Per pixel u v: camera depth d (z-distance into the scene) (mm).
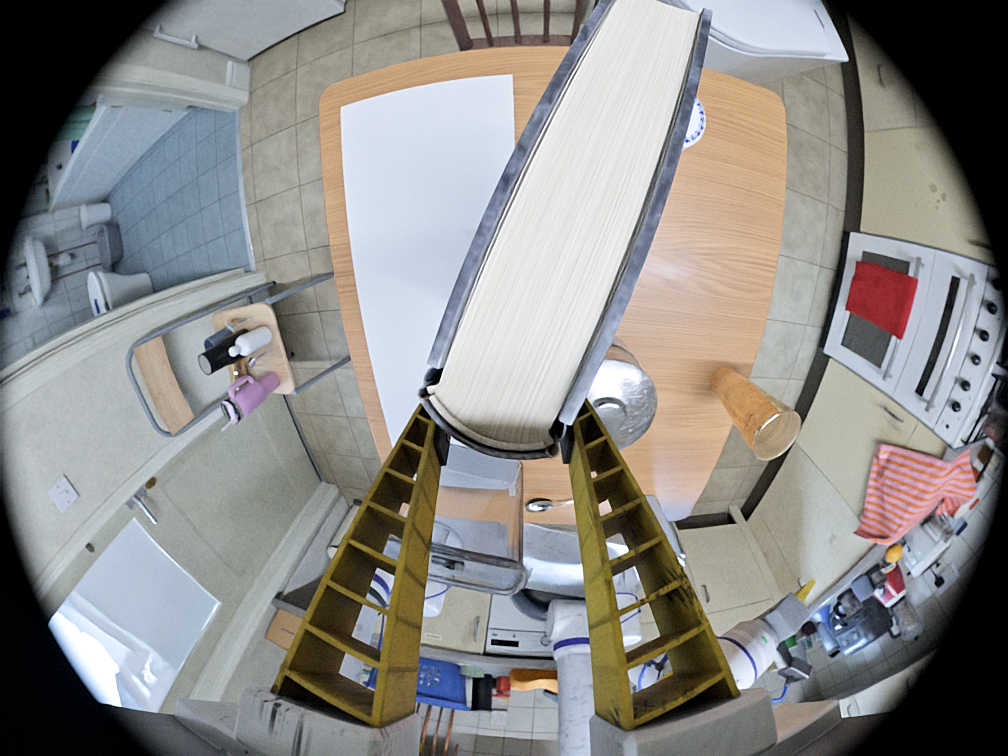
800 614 245
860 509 670
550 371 65
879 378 643
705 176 312
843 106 469
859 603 554
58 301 733
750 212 321
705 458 540
